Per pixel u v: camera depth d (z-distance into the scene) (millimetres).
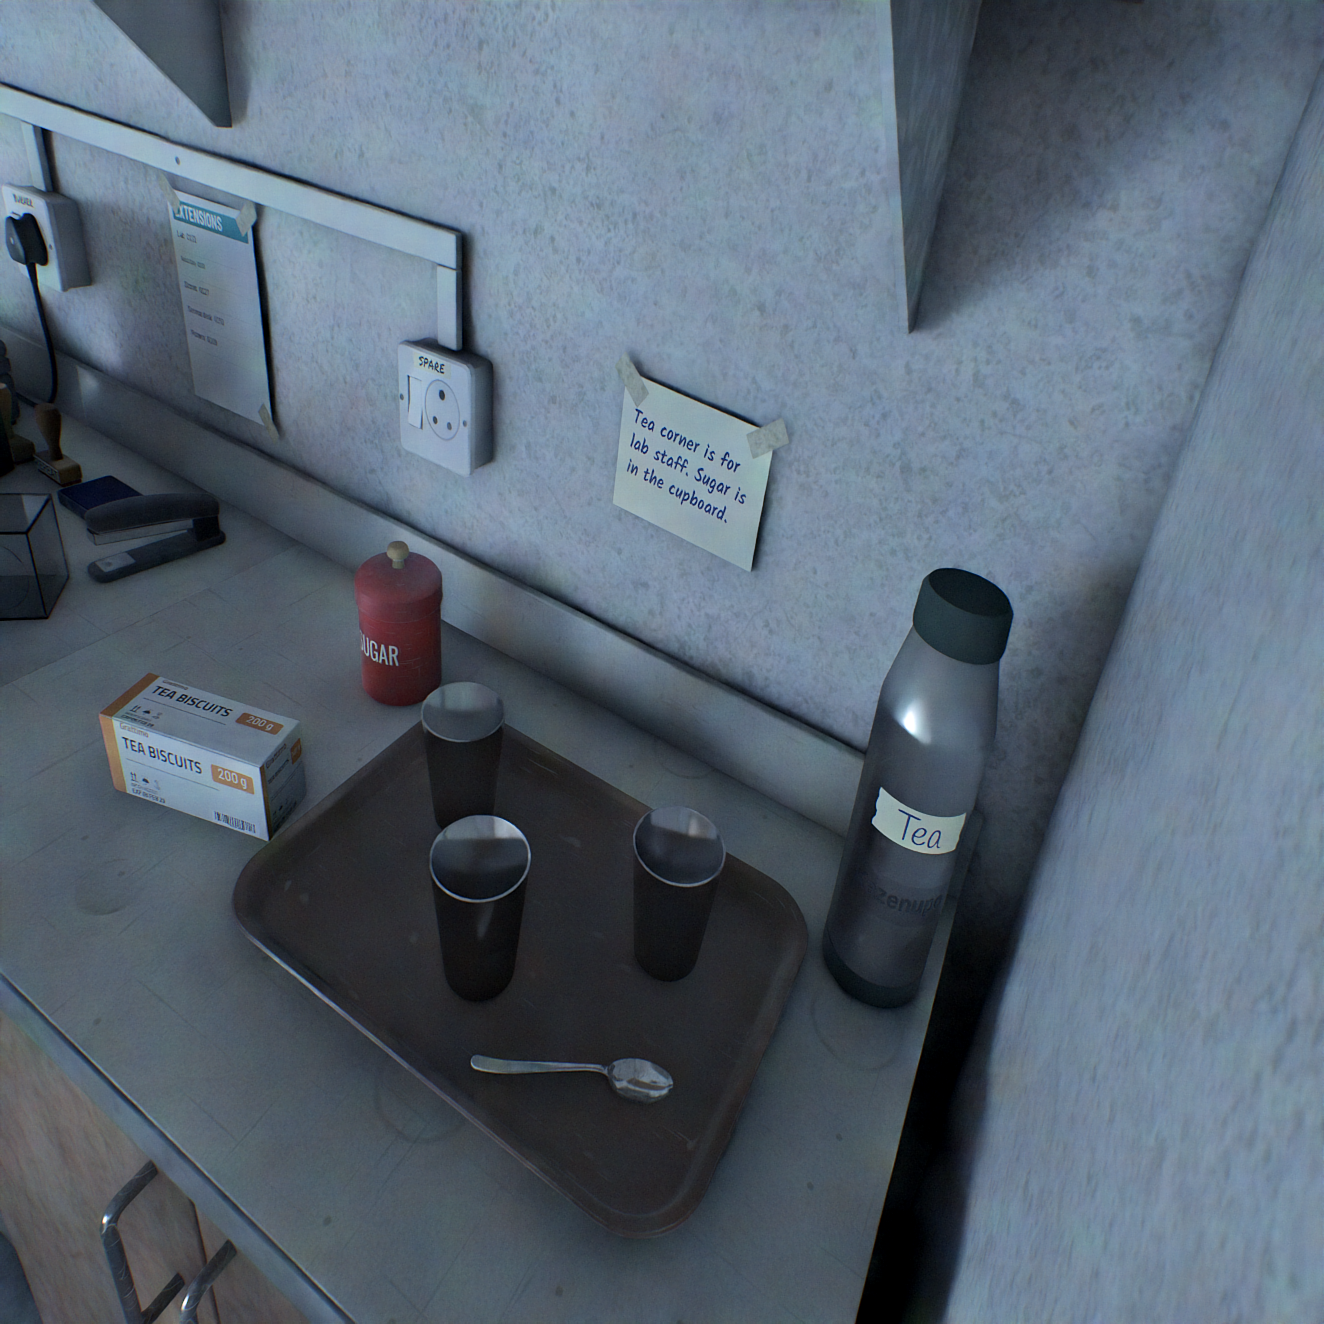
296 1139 500
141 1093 507
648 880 577
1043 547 620
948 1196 631
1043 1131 381
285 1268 454
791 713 776
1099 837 451
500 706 692
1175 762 338
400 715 811
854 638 720
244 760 641
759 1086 571
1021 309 578
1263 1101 182
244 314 962
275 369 979
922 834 561
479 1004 583
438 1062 545
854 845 606
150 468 1122
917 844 565
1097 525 597
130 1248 683
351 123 812
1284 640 252
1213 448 447
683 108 649
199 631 865
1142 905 325
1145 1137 247
